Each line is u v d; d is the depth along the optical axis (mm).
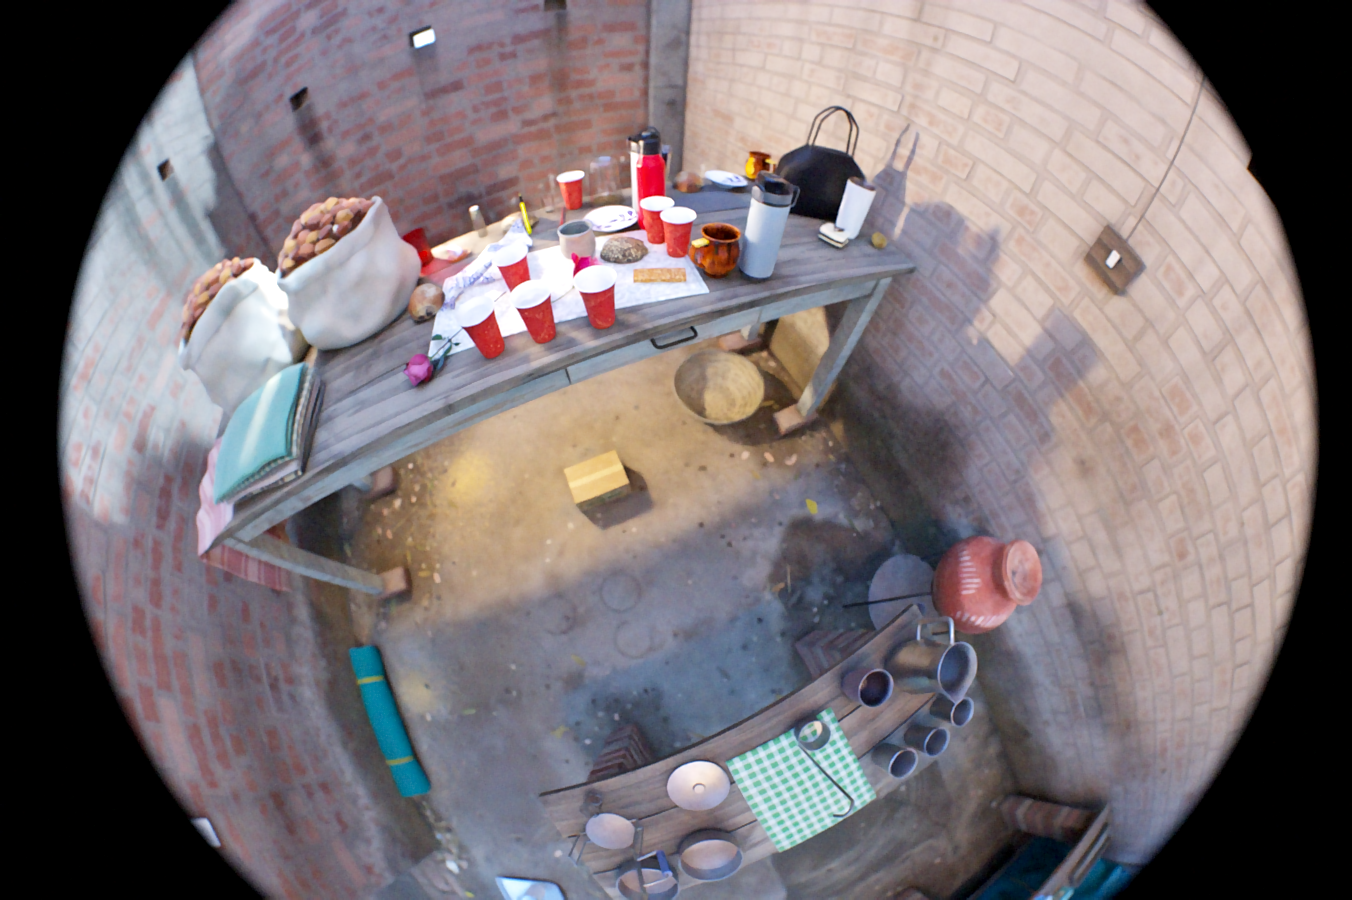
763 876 692
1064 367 600
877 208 979
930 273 917
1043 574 777
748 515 1536
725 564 1427
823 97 874
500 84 1090
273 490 444
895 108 682
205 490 369
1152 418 362
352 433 532
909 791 867
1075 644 617
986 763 865
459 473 1542
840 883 618
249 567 504
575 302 708
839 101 832
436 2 494
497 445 1630
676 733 1073
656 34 1116
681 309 715
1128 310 364
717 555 1444
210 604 335
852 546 1478
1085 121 226
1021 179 488
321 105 569
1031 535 819
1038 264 567
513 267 626
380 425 546
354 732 710
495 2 656
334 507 1331
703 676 1197
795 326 1720
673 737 1064
